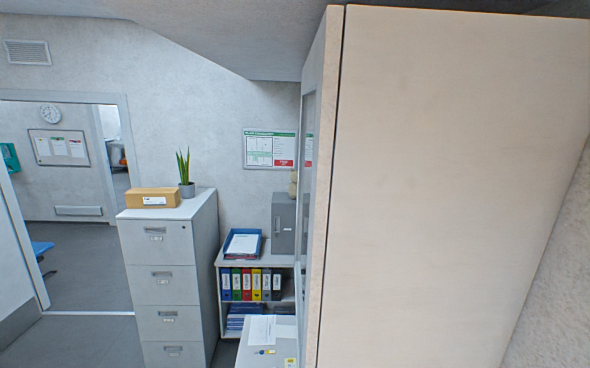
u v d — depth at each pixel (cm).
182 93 204.2
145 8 47.3
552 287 36.3
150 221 169.3
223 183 228.7
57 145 404.3
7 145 401.0
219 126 213.2
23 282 243.2
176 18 52.6
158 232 171.8
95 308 276.1
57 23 186.3
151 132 212.7
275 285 222.5
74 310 272.4
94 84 199.8
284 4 42.4
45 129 395.7
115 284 312.1
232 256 211.3
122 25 188.2
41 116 391.3
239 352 136.7
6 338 229.4
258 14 47.9
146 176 224.1
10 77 196.1
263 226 243.4
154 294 187.3
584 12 33.2
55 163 413.1
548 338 36.7
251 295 224.9
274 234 215.1
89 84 199.7
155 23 56.9
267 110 210.6
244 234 237.5
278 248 219.4
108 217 446.7
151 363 208.1
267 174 227.6
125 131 210.5
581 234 32.9
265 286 222.4
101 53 193.3
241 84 203.7
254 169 225.7
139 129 211.6
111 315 268.2
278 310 263.3
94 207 438.1
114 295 295.0
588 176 32.3
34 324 254.1
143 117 208.7
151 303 189.7
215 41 72.3
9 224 229.6
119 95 201.8
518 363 41.3
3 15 183.6
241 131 214.2
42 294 267.5
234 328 240.6
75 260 353.4
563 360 34.7
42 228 431.8
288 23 52.7
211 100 206.6
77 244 390.7
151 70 198.2
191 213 176.1
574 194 33.9
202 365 210.8
